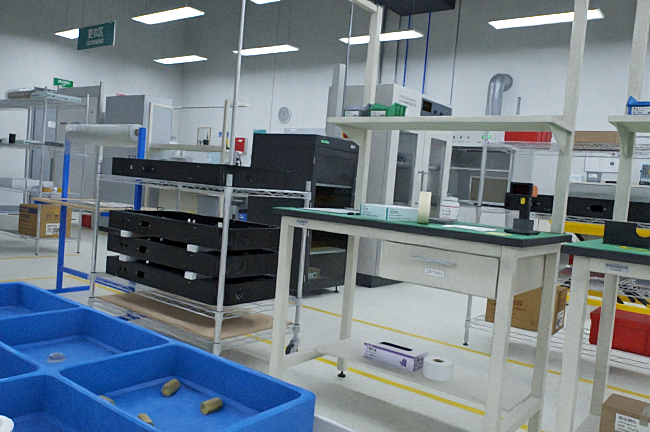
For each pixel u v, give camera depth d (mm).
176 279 2672
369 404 2319
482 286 1705
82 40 7480
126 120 7237
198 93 11455
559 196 2045
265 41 10299
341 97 4991
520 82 7409
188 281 2616
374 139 4979
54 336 354
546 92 7202
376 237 1935
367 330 3518
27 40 9250
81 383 266
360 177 2586
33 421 244
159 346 301
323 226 2079
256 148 4524
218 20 11101
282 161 4348
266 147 4456
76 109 7909
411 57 8420
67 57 9808
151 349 296
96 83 10283
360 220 1941
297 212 2119
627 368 3166
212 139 11175
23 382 244
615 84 6709
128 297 3088
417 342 3337
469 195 7651
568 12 5960
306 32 9695
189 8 6984
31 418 247
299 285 2833
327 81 9400
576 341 1533
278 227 2804
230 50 10878
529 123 1899
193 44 11569
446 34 8071
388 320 3834
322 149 4227
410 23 8436
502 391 1682
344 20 9196
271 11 10213
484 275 1701
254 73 10466
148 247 2818
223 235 2390
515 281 1804
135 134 3278
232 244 2525
